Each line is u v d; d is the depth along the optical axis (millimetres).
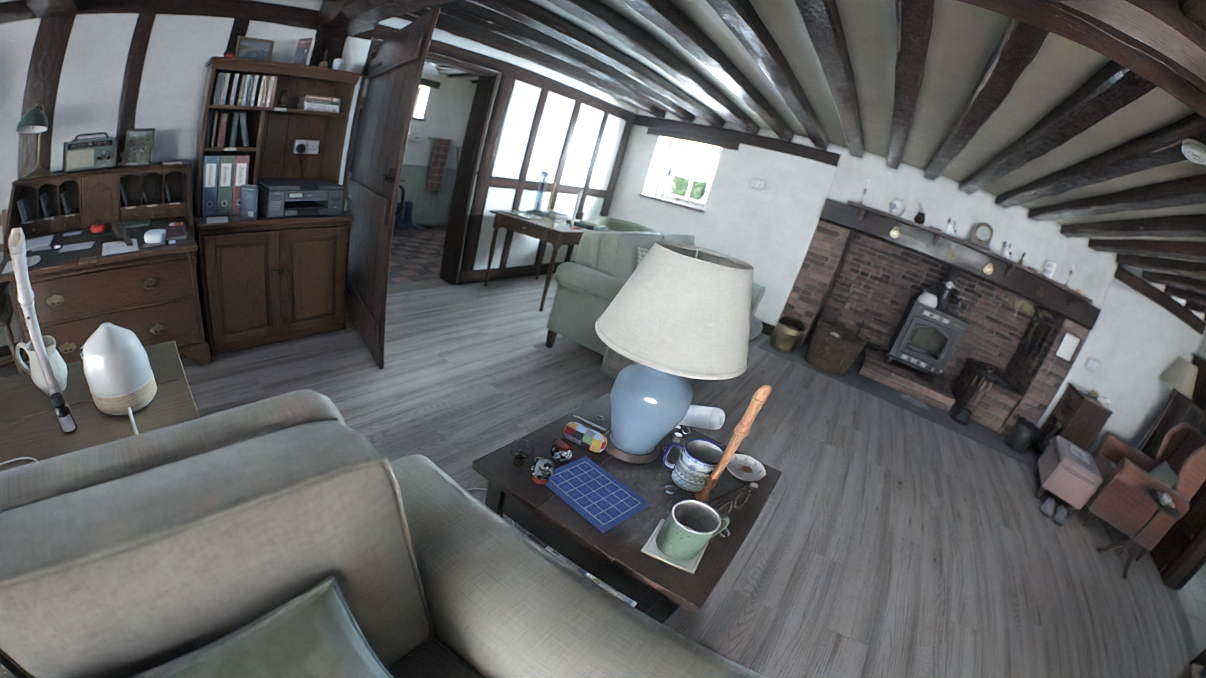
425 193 5494
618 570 694
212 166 1494
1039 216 2170
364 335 2253
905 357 3457
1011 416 2761
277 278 1885
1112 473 1462
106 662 129
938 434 2642
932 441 2514
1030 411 2634
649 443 882
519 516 821
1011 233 2546
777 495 1752
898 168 3021
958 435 2683
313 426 438
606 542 673
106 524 197
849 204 3285
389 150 1723
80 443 335
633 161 4489
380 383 1962
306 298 2073
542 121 3395
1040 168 1503
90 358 365
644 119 4283
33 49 502
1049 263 2314
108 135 1112
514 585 552
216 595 250
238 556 275
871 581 1265
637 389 824
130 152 1189
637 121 4335
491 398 2075
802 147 3461
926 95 1434
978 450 2481
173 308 1448
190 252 1233
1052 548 1373
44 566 120
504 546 621
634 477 858
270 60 1505
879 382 3455
